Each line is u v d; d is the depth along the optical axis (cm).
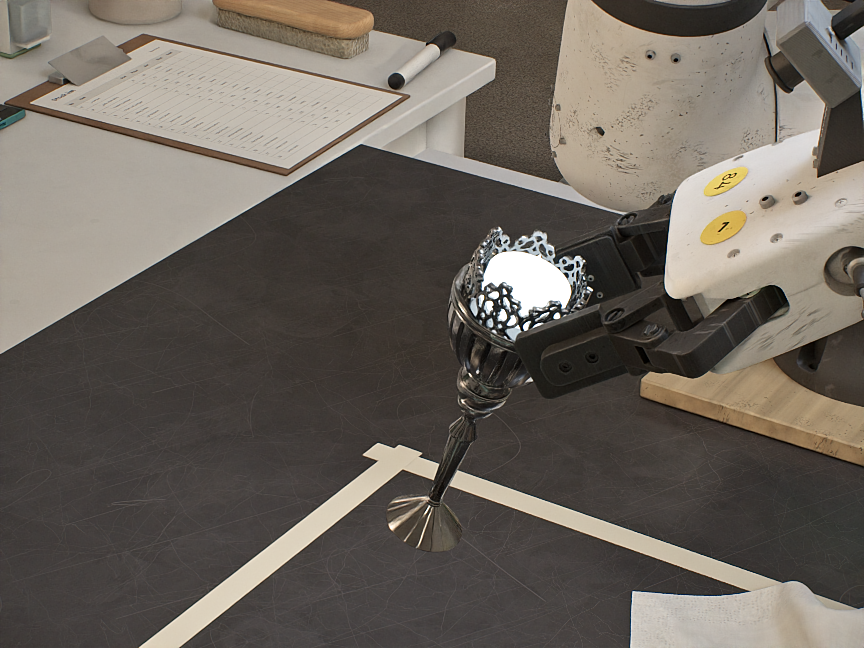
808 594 121.4
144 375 148.4
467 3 461.7
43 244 180.0
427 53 218.1
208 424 142.7
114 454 139.0
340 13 220.8
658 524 133.2
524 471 138.4
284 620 123.3
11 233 181.7
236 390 146.8
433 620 123.6
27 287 172.9
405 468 138.3
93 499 134.2
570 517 133.6
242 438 141.2
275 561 128.5
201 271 162.9
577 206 175.1
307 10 221.4
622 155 134.0
